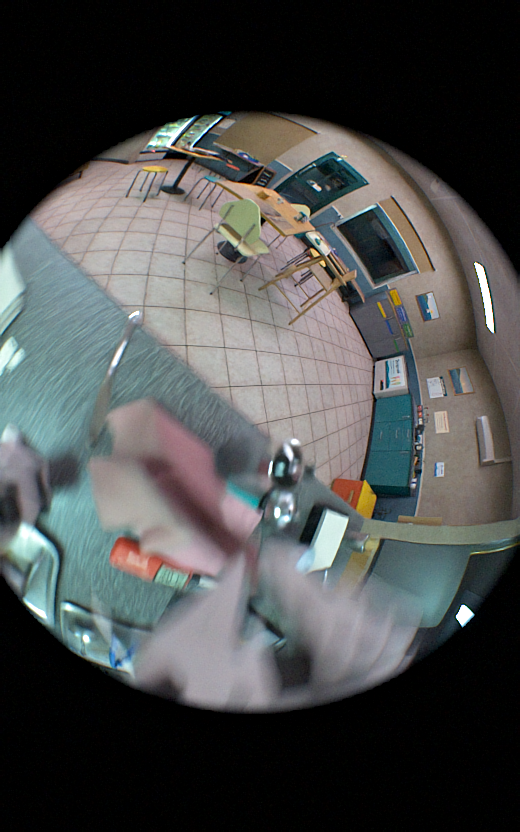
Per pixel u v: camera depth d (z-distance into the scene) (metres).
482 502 0.880
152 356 0.234
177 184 0.903
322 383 2.109
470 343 1.927
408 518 1.073
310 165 0.957
